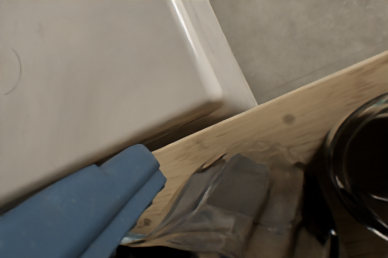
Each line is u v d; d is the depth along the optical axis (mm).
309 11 1022
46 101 386
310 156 225
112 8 347
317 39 1012
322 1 1008
